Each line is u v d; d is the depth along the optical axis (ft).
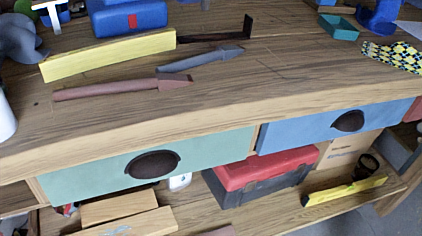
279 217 3.240
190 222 3.273
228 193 3.027
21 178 1.175
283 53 1.471
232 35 1.592
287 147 1.833
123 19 1.582
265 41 1.567
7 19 1.577
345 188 3.225
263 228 3.168
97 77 1.374
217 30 1.673
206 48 1.514
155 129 1.175
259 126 1.688
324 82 1.285
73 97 1.241
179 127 1.201
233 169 2.931
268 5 1.995
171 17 1.840
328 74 1.333
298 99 1.243
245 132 1.607
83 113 1.196
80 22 1.896
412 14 2.060
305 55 1.459
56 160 1.156
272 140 1.731
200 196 3.482
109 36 1.658
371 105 1.706
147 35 1.403
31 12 1.868
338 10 1.921
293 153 3.041
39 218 3.416
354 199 3.321
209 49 1.505
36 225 3.443
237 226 3.205
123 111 1.186
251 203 3.380
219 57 1.394
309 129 1.740
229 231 3.132
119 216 3.226
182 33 1.655
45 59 1.316
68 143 1.105
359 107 1.690
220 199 3.267
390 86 1.325
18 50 1.515
